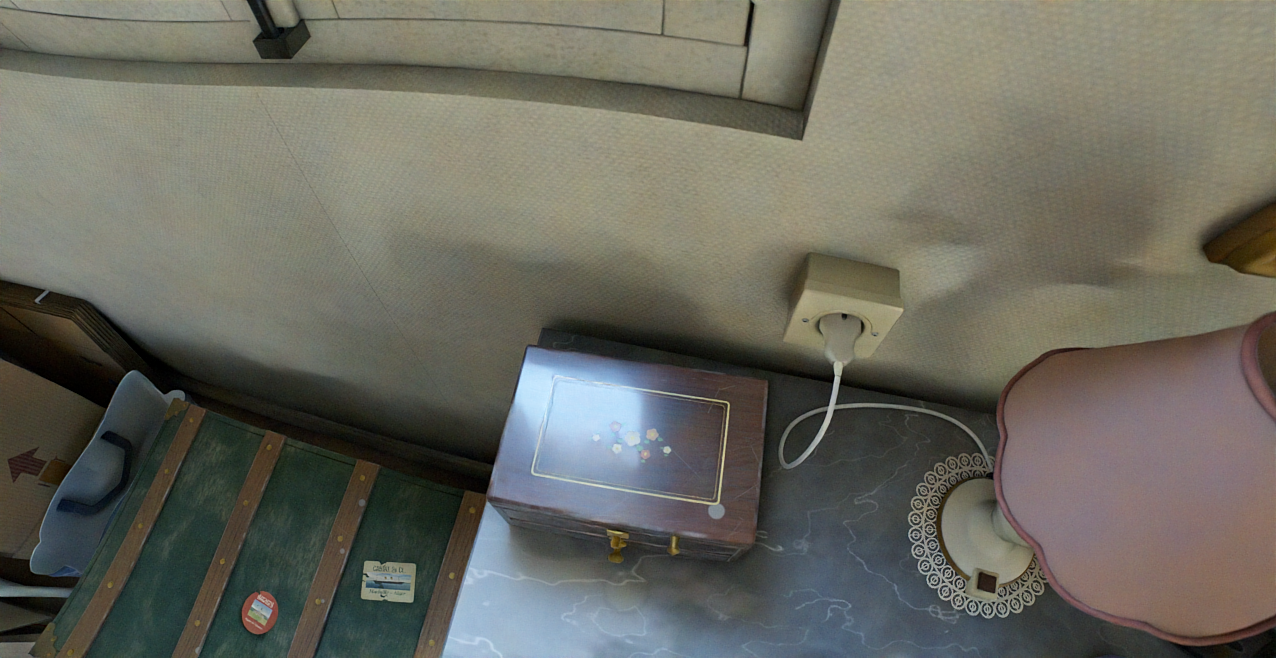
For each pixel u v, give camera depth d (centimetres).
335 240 62.6
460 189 50.2
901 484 54.5
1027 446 34.0
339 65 43.7
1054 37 26.0
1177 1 23.3
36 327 117.5
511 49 39.7
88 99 49.0
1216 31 23.9
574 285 59.4
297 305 81.3
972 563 48.7
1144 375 28.3
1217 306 38.4
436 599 83.7
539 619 49.8
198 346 116.3
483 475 139.2
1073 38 25.8
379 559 87.5
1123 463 27.9
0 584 110.8
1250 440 23.0
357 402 117.6
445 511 91.3
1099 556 29.4
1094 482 29.3
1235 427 23.5
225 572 85.1
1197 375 25.4
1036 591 48.4
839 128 35.6
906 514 53.0
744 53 35.9
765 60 35.9
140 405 123.5
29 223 80.6
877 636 47.7
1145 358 29.1
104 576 85.3
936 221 39.9
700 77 38.4
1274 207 29.9
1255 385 22.8
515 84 40.9
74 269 95.0
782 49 34.9
